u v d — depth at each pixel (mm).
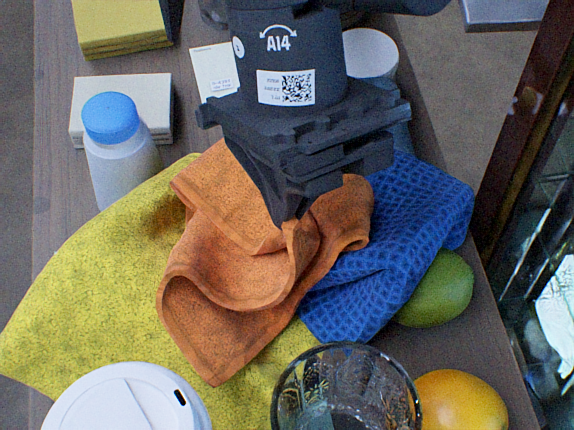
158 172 584
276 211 477
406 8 309
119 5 712
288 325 550
